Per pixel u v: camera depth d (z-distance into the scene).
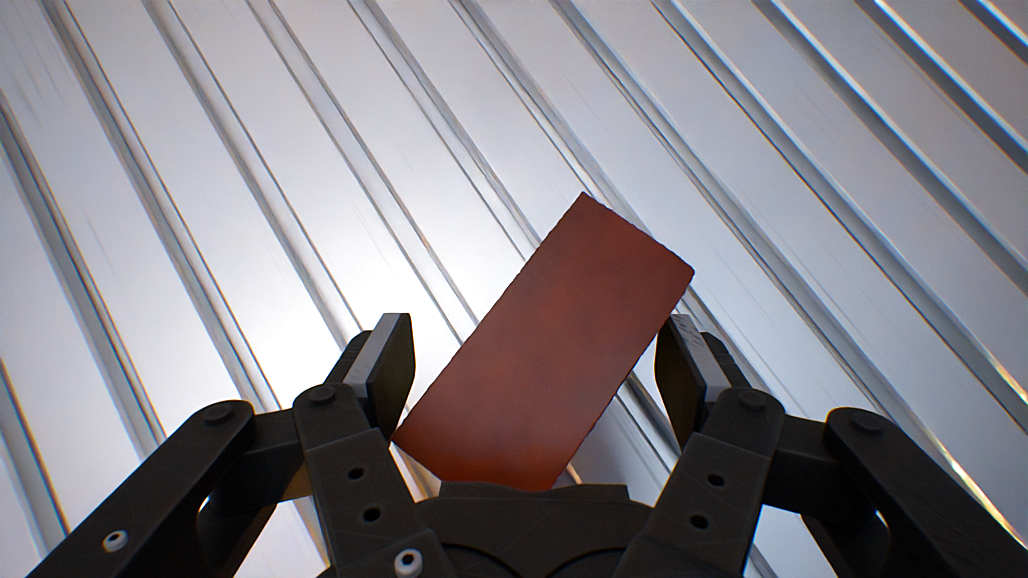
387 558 0.064
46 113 0.221
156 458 0.092
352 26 0.234
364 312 0.200
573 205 0.143
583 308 0.135
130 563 0.074
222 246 0.207
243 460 0.100
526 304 0.135
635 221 0.213
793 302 0.215
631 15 0.236
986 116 0.227
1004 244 0.210
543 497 0.085
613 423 0.190
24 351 0.195
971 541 0.075
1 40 0.230
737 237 0.210
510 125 0.222
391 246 0.207
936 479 0.085
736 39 0.234
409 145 0.219
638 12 0.237
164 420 0.189
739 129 0.222
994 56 0.232
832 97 0.226
